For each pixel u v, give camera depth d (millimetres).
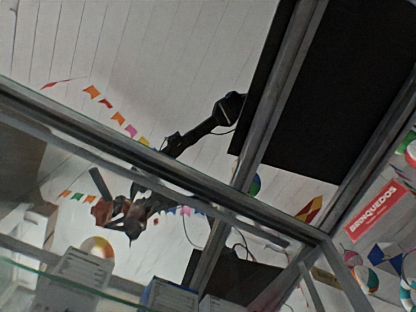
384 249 2763
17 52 2113
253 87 442
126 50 2094
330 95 445
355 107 455
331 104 453
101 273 375
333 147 496
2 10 1948
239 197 479
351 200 521
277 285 610
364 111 458
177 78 2201
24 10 1952
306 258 559
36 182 510
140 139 2298
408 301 3106
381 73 424
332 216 539
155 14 1957
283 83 406
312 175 530
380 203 2328
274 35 400
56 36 2050
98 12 1956
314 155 506
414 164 1875
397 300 3797
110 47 2084
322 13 349
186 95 2275
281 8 381
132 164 449
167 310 343
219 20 1969
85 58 2131
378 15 380
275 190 2775
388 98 445
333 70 424
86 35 2041
